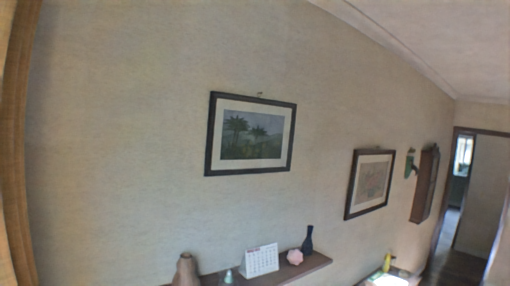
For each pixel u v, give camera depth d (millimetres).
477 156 3844
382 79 1687
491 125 2799
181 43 838
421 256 3171
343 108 1432
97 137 719
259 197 1141
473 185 3883
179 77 853
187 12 831
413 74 2047
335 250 1604
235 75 985
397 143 1964
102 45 686
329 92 1338
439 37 1426
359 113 1544
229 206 1050
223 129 978
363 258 1899
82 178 703
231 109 986
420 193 2370
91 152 712
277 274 1069
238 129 1018
